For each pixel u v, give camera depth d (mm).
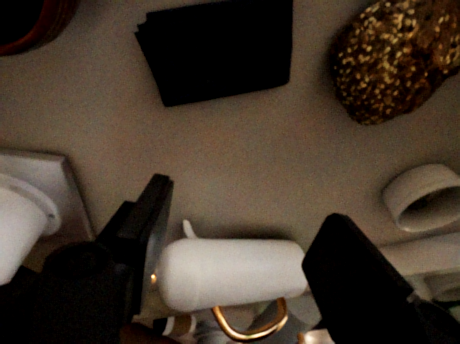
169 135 264
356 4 185
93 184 315
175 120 251
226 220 374
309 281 98
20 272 479
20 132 258
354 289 72
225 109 244
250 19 180
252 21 181
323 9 187
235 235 404
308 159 291
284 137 268
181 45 192
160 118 249
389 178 316
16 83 222
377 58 181
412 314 58
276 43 191
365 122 233
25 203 294
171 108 242
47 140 266
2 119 247
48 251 431
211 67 204
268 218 372
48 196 309
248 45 193
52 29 133
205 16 179
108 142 269
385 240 423
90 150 276
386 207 334
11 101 234
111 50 204
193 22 181
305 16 190
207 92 217
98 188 320
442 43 174
